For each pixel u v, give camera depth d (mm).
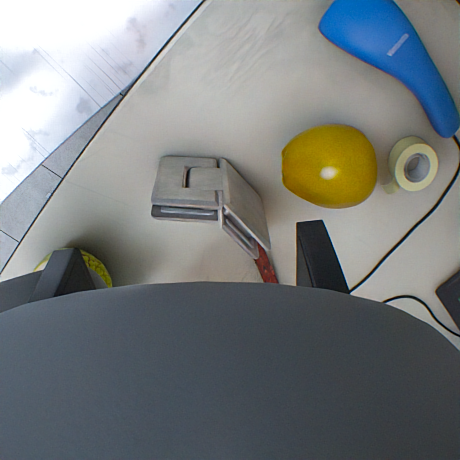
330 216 388
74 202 430
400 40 213
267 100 325
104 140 378
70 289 61
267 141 351
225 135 355
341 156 272
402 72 227
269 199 389
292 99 320
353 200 288
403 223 373
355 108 310
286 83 311
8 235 1671
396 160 314
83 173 405
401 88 284
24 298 265
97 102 433
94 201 425
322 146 282
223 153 367
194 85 329
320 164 283
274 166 366
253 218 326
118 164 393
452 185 329
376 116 309
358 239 398
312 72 299
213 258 449
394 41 216
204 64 315
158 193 316
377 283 432
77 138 1340
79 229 452
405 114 299
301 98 317
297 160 299
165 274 475
